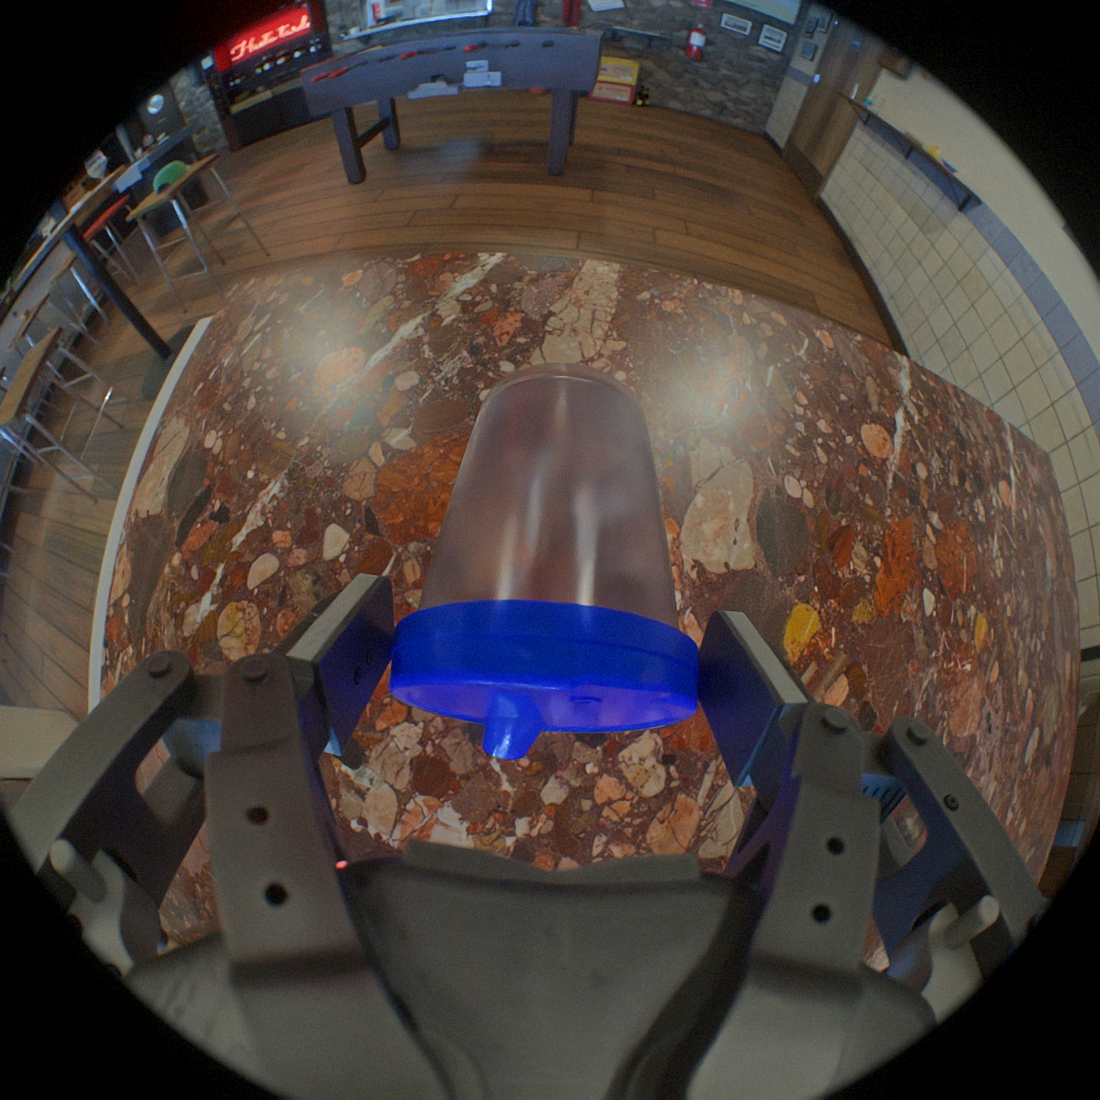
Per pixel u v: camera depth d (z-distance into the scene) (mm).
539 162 1761
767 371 315
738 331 325
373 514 264
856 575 271
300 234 1534
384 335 303
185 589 241
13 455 936
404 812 216
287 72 1518
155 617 232
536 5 1274
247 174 1908
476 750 230
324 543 257
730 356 315
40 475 1109
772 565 269
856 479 293
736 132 2328
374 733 228
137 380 1273
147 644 226
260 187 1779
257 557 251
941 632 263
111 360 1319
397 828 213
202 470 266
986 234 653
